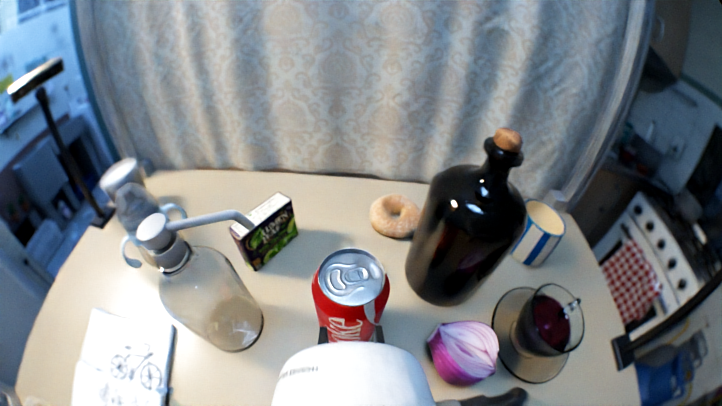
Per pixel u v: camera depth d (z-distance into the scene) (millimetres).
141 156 454
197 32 271
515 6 208
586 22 174
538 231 274
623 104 215
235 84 340
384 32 281
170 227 127
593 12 153
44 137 1002
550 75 269
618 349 171
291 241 342
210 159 465
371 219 365
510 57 268
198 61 308
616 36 159
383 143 413
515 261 323
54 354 126
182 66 316
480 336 195
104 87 280
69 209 1311
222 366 207
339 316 159
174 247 134
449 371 176
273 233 297
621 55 171
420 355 230
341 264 180
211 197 406
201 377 192
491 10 223
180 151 440
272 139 431
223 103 371
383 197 380
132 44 259
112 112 325
